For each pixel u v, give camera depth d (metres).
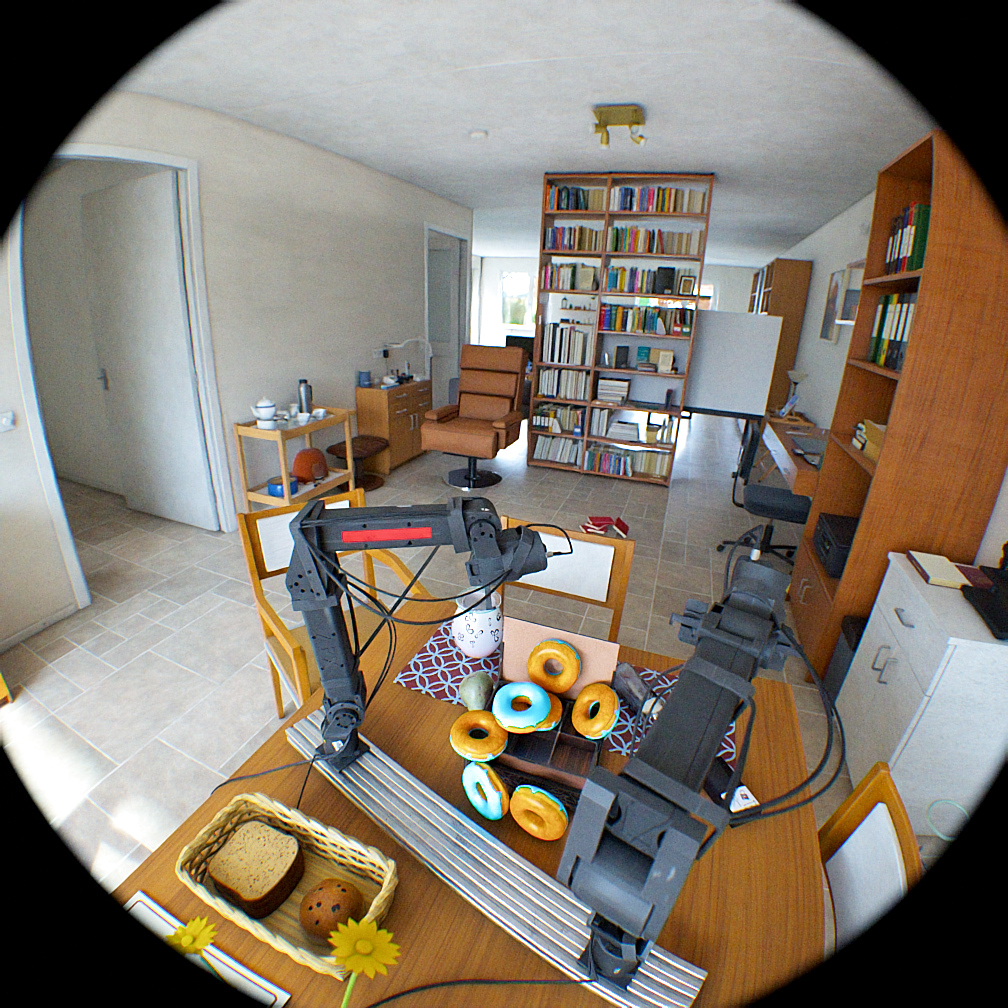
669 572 3.065
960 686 1.195
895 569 1.598
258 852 0.626
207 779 1.549
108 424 3.567
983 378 1.535
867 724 1.556
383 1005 0.495
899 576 1.558
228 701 1.894
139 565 2.806
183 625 2.319
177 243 2.619
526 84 2.288
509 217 6.306
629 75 2.103
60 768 1.461
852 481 2.462
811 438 3.283
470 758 0.754
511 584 1.656
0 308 1.743
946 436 1.643
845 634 1.907
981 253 1.407
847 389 2.336
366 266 4.190
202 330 2.810
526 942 0.576
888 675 1.492
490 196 5.063
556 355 4.558
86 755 1.545
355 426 4.445
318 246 3.603
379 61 2.047
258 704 1.897
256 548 1.582
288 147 3.115
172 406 3.023
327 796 0.779
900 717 1.348
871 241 2.088
